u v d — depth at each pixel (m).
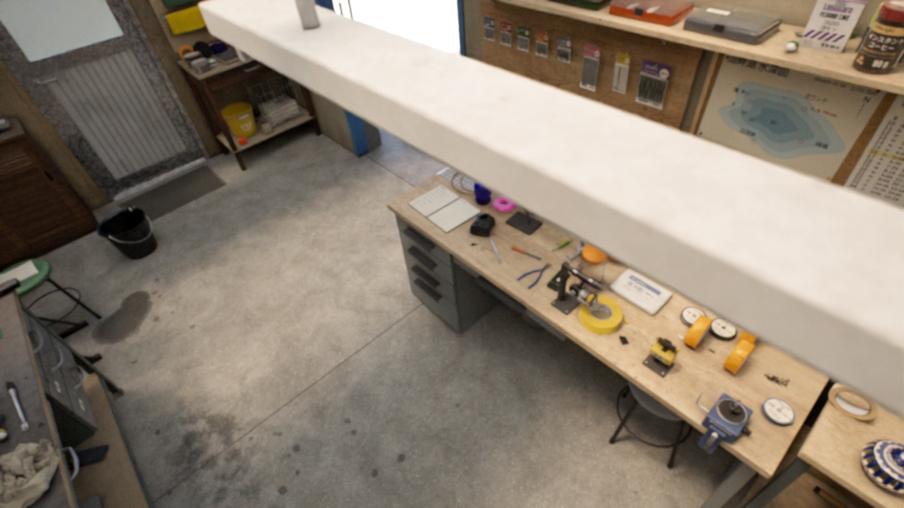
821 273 0.157
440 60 0.312
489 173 0.246
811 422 1.940
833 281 0.154
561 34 1.831
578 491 1.968
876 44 1.021
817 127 1.361
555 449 2.100
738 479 1.471
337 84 0.324
